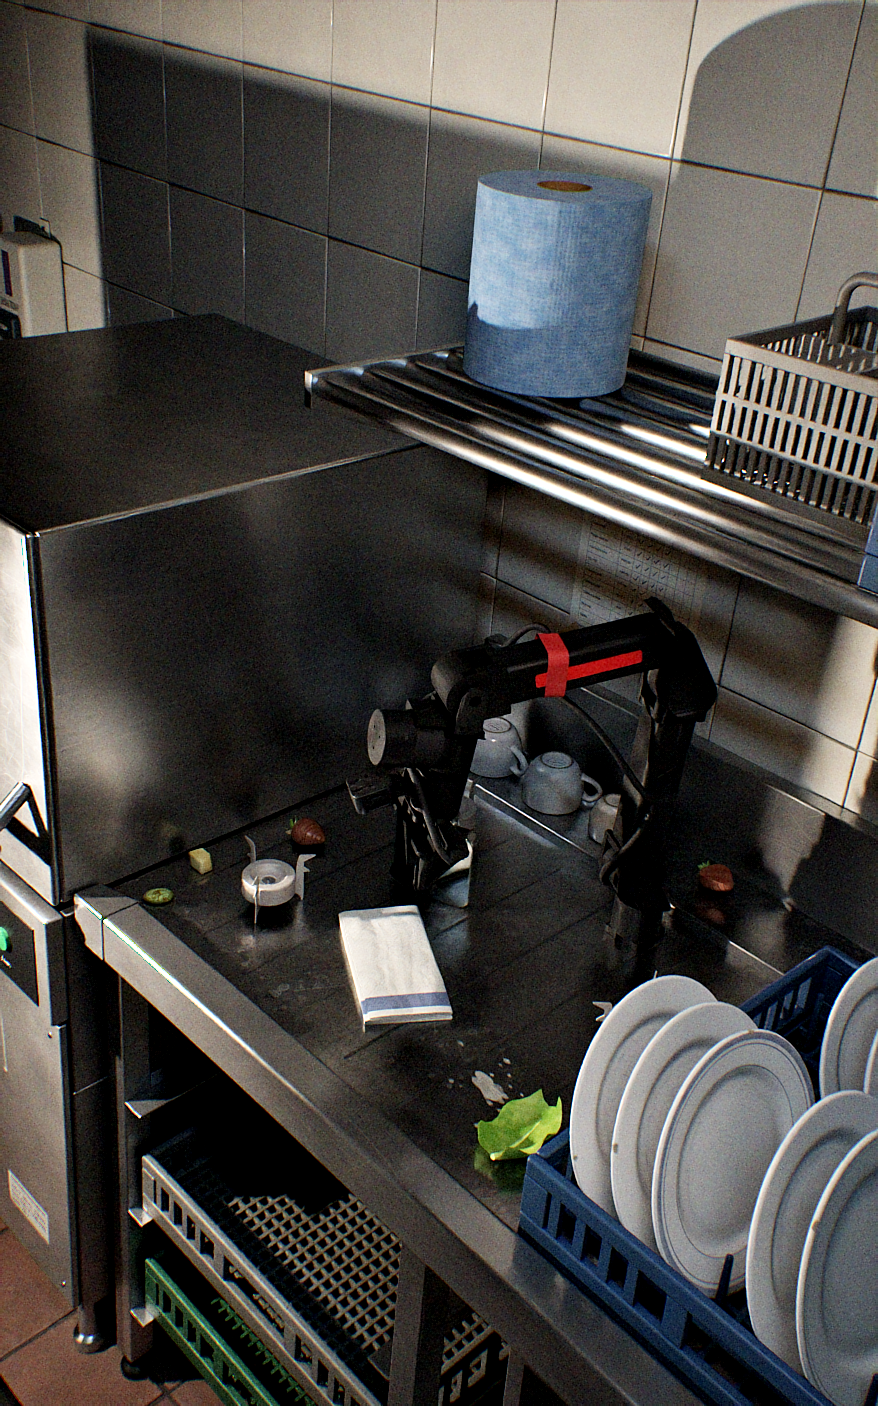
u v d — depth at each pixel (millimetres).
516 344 1546
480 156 1889
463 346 1706
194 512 1643
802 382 1257
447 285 1998
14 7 2568
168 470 1699
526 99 1809
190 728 1776
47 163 2643
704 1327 1293
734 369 1304
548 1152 1335
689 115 1649
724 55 1598
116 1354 2211
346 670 1933
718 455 1344
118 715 1688
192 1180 2030
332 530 1807
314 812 1971
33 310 2696
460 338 2009
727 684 1842
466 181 1919
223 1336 2050
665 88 1662
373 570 1890
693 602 1841
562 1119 1506
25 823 1729
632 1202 1283
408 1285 1492
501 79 1829
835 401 1239
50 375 1973
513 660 1518
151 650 1682
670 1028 1299
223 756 1837
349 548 1842
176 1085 1928
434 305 2028
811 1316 1158
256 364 2099
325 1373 1791
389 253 2064
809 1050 1628
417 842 1568
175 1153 2106
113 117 2454
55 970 1788
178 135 2340
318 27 2038
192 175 2344
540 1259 1331
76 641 1602
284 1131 2117
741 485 1333
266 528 1729
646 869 1697
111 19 2377
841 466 1311
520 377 1560
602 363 1563
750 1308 1178
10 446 1725
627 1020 1331
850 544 1296
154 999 1672
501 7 1798
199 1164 2032
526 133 1824
